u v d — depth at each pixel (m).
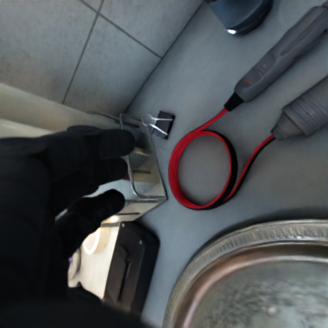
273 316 0.120
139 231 0.218
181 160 0.208
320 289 0.105
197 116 0.200
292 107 0.110
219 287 0.150
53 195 0.067
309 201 0.115
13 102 0.198
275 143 0.136
